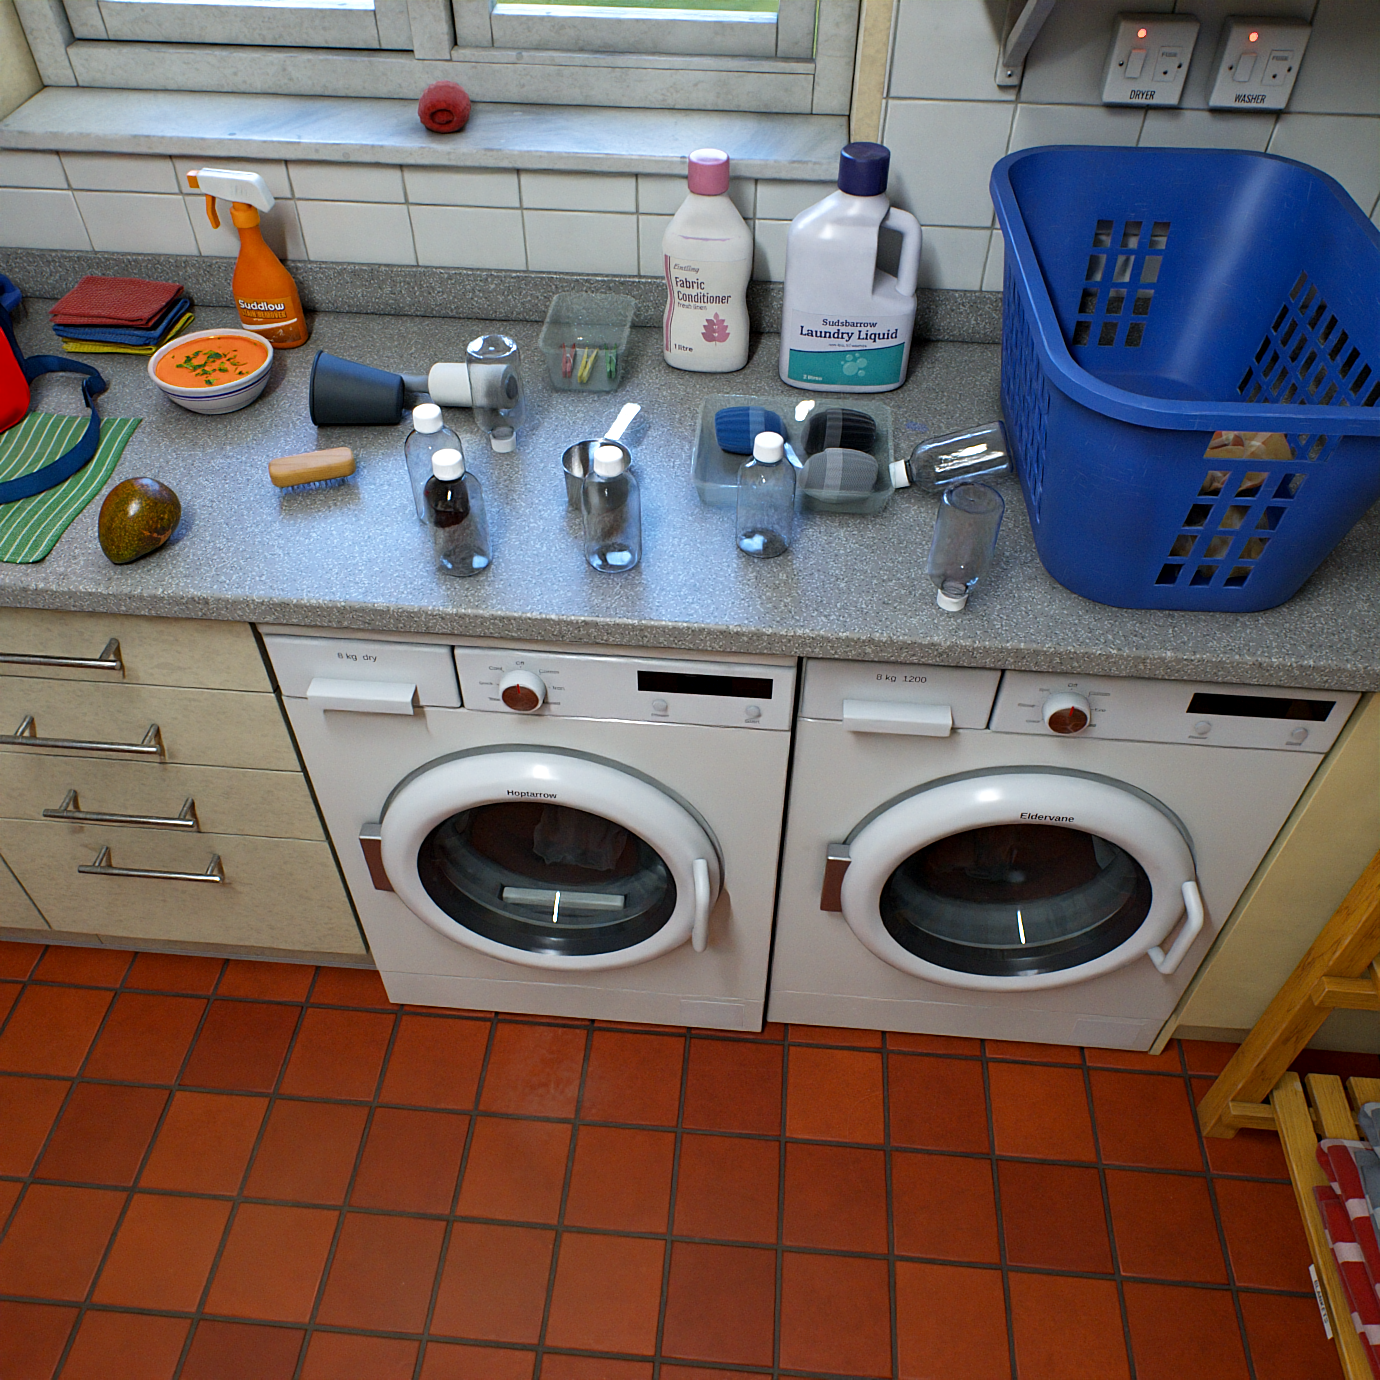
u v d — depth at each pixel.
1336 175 1.416
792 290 1.424
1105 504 1.116
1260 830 1.432
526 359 1.562
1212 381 1.492
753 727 1.342
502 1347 1.557
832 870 1.514
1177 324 1.493
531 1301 1.595
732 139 1.486
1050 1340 1.565
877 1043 1.863
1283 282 1.374
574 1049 1.853
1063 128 1.404
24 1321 1.574
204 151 1.492
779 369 1.527
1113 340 1.579
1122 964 1.582
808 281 1.405
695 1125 1.768
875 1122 1.773
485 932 1.643
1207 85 1.347
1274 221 1.383
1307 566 1.164
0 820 1.619
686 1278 1.617
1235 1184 1.710
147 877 1.610
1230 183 1.390
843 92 1.523
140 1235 1.652
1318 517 1.099
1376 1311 1.430
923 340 1.603
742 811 1.459
